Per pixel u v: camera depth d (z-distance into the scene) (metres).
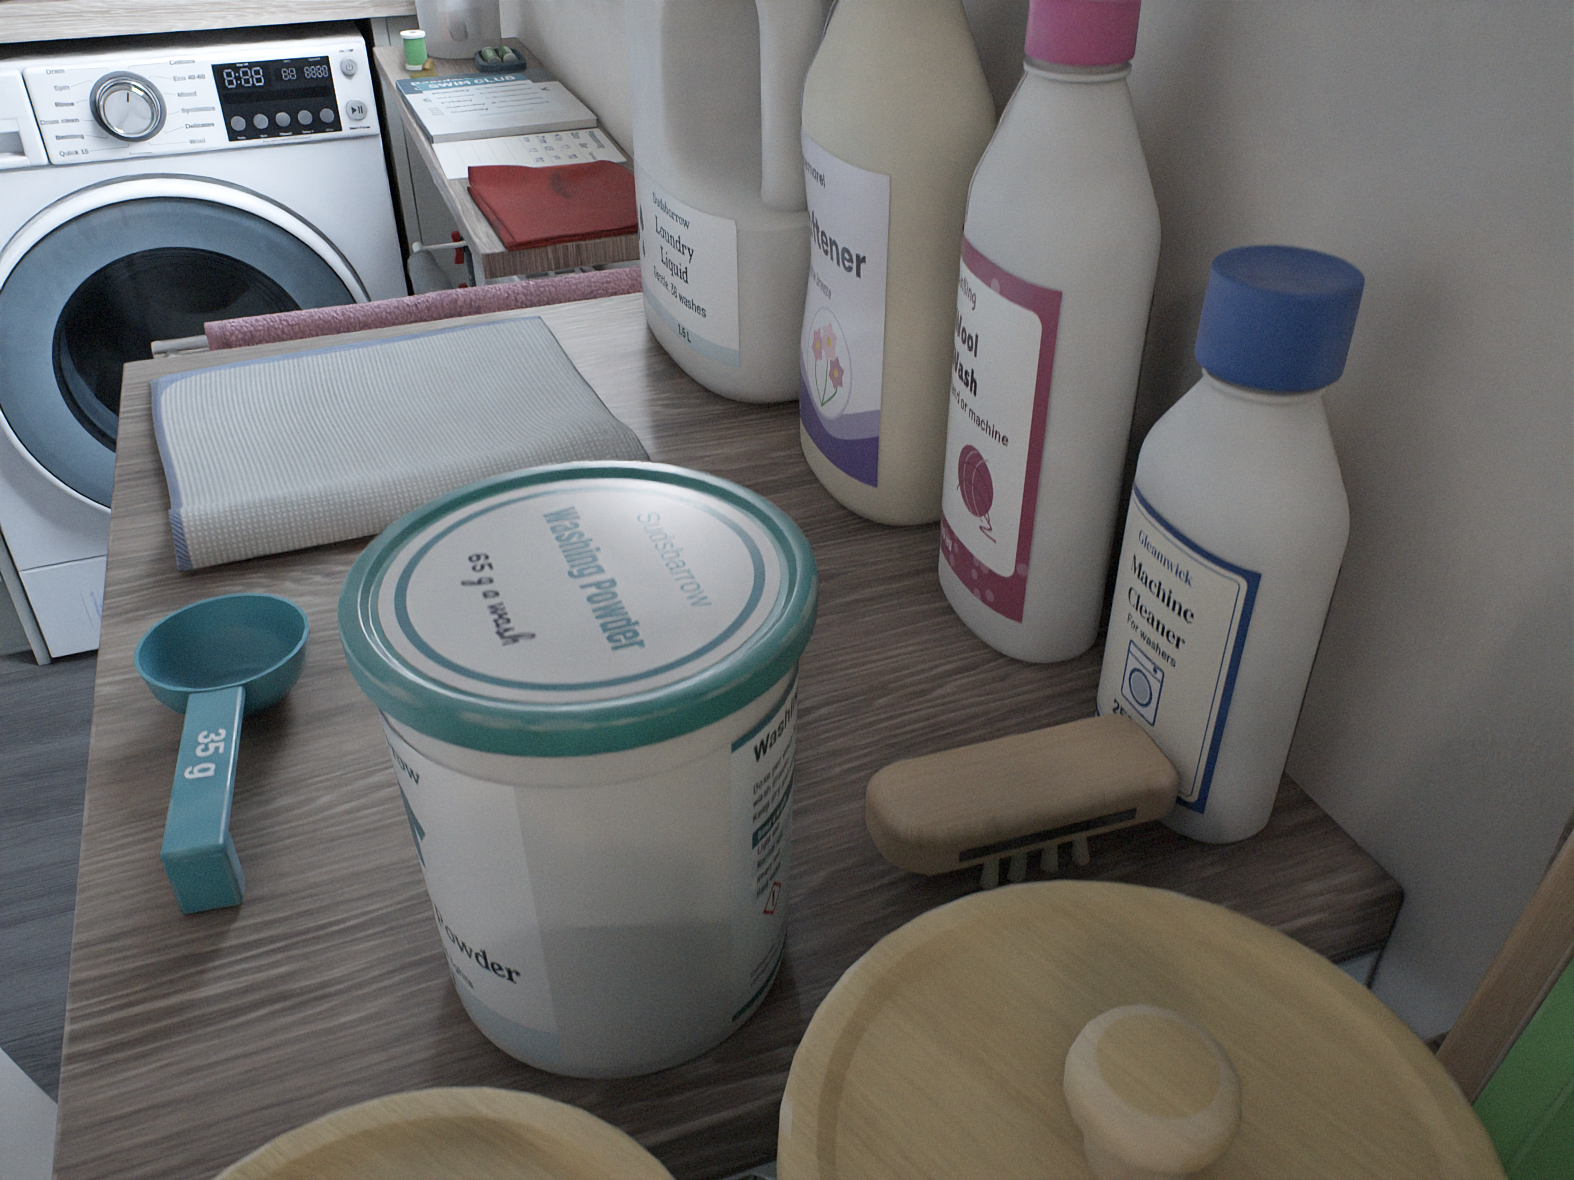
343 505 0.561
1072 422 0.434
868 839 0.418
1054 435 0.438
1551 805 0.346
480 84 1.285
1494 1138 0.284
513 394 0.669
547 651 0.289
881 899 0.398
